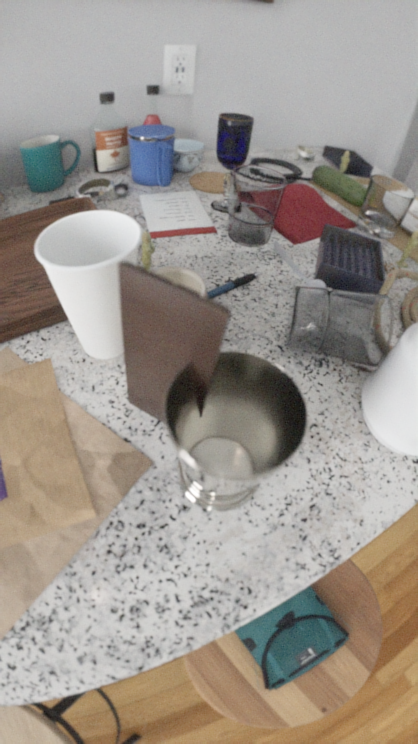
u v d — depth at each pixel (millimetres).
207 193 597
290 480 290
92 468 281
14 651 183
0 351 346
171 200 568
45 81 472
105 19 418
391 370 277
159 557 244
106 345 332
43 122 535
